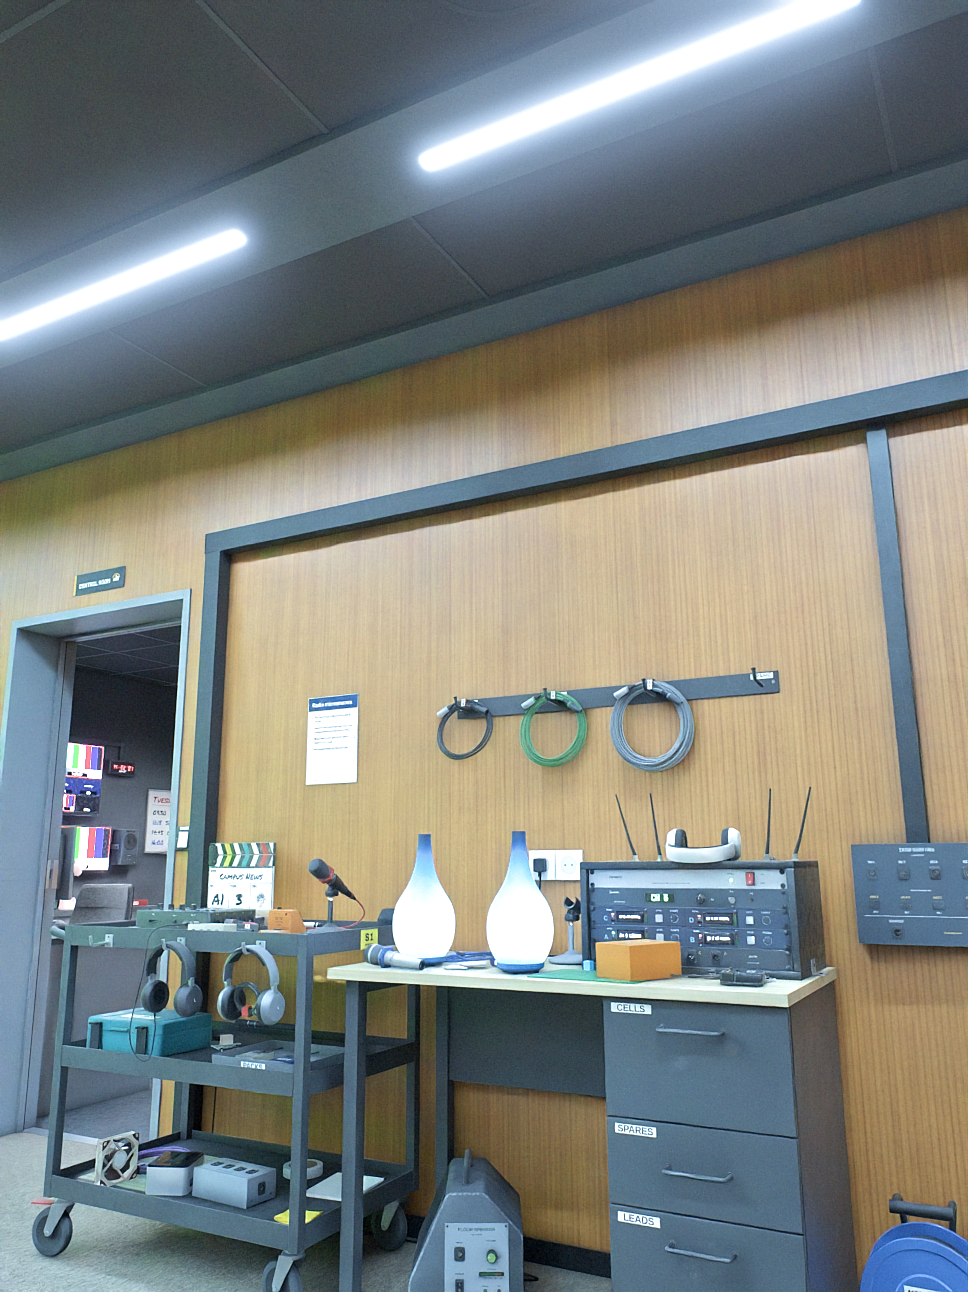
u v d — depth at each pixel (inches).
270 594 141.53
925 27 83.21
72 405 150.70
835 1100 89.61
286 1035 121.88
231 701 141.24
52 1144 108.82
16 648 167.13
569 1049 104.33
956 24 82.93
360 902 124.31
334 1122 120.12
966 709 95.25
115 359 137.05
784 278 112.74
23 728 166.62
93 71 87.26
